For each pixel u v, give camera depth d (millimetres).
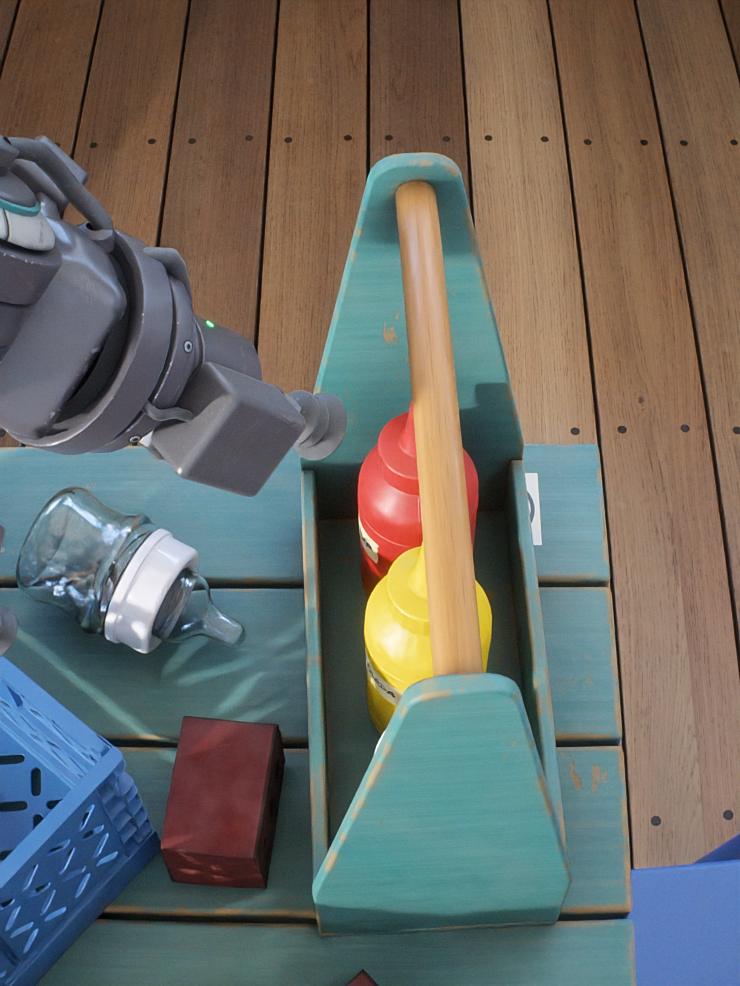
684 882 1054
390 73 2168
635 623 1686
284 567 886
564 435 1822
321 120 2118
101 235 429
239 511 907
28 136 2124
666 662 1659
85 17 2265
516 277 1954
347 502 876
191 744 774
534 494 907
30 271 385
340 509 882
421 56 2187
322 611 861
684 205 2017
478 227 2001
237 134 2108
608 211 2013
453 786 588
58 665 856
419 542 773
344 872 674
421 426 587
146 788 815
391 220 674
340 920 740
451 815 616
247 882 775
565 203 2022
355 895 705
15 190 390
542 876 694
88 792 680
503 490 871
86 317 418
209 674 851
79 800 678
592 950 760
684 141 2083
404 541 774
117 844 745
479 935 767
